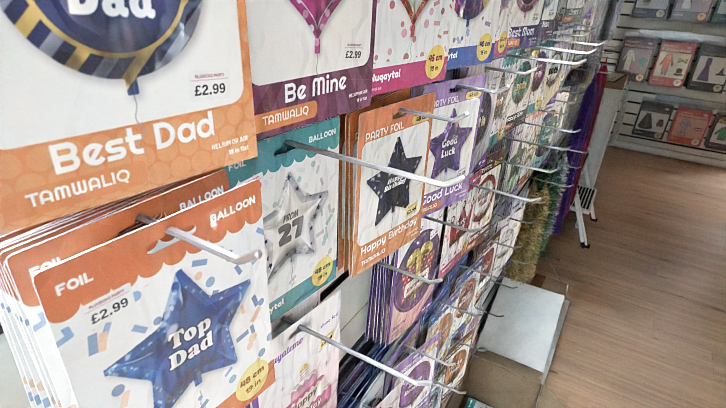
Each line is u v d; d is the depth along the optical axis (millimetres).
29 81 185
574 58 1571
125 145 223
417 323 878
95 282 225
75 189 213
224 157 271
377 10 402
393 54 437
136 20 208
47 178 203
